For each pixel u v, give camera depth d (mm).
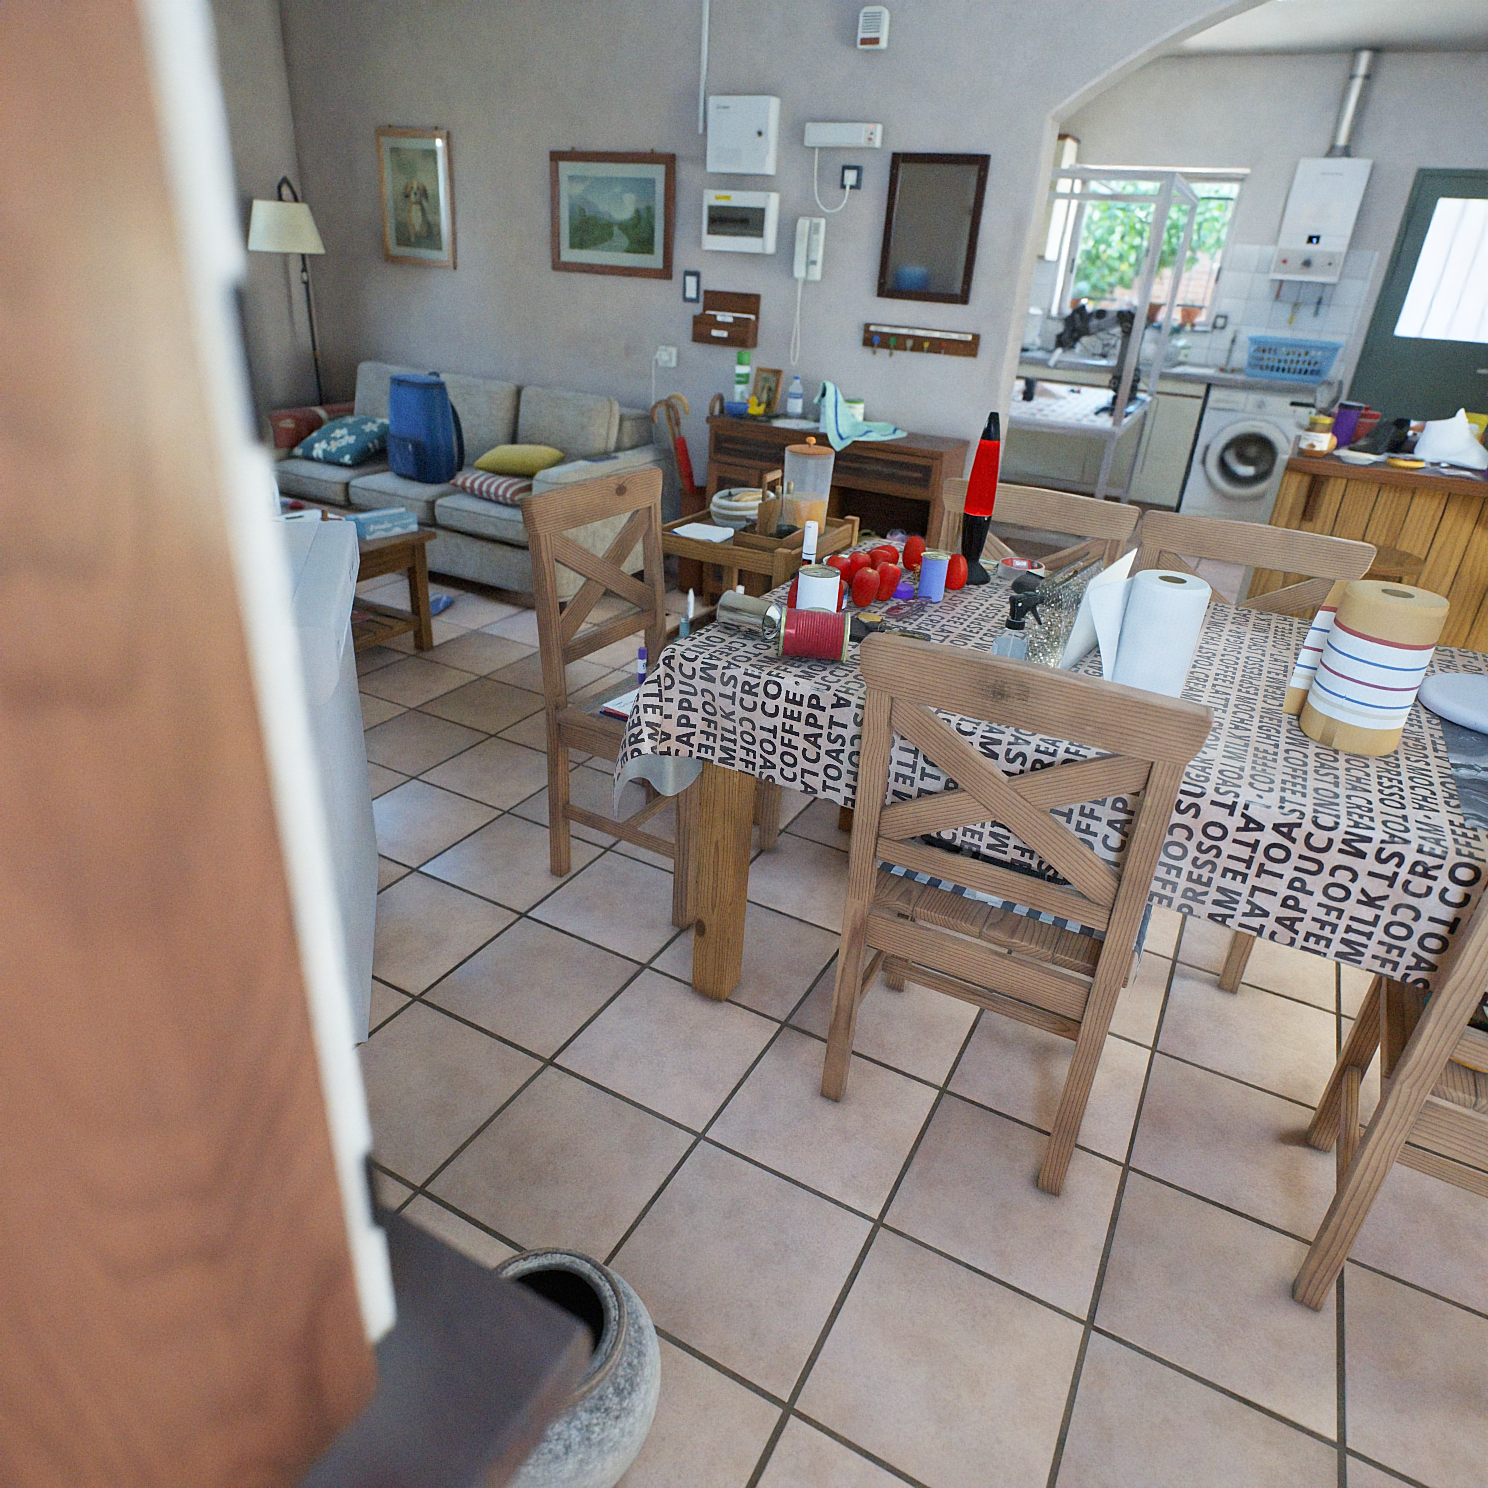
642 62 3920
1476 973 1228
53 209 236
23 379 240
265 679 333
